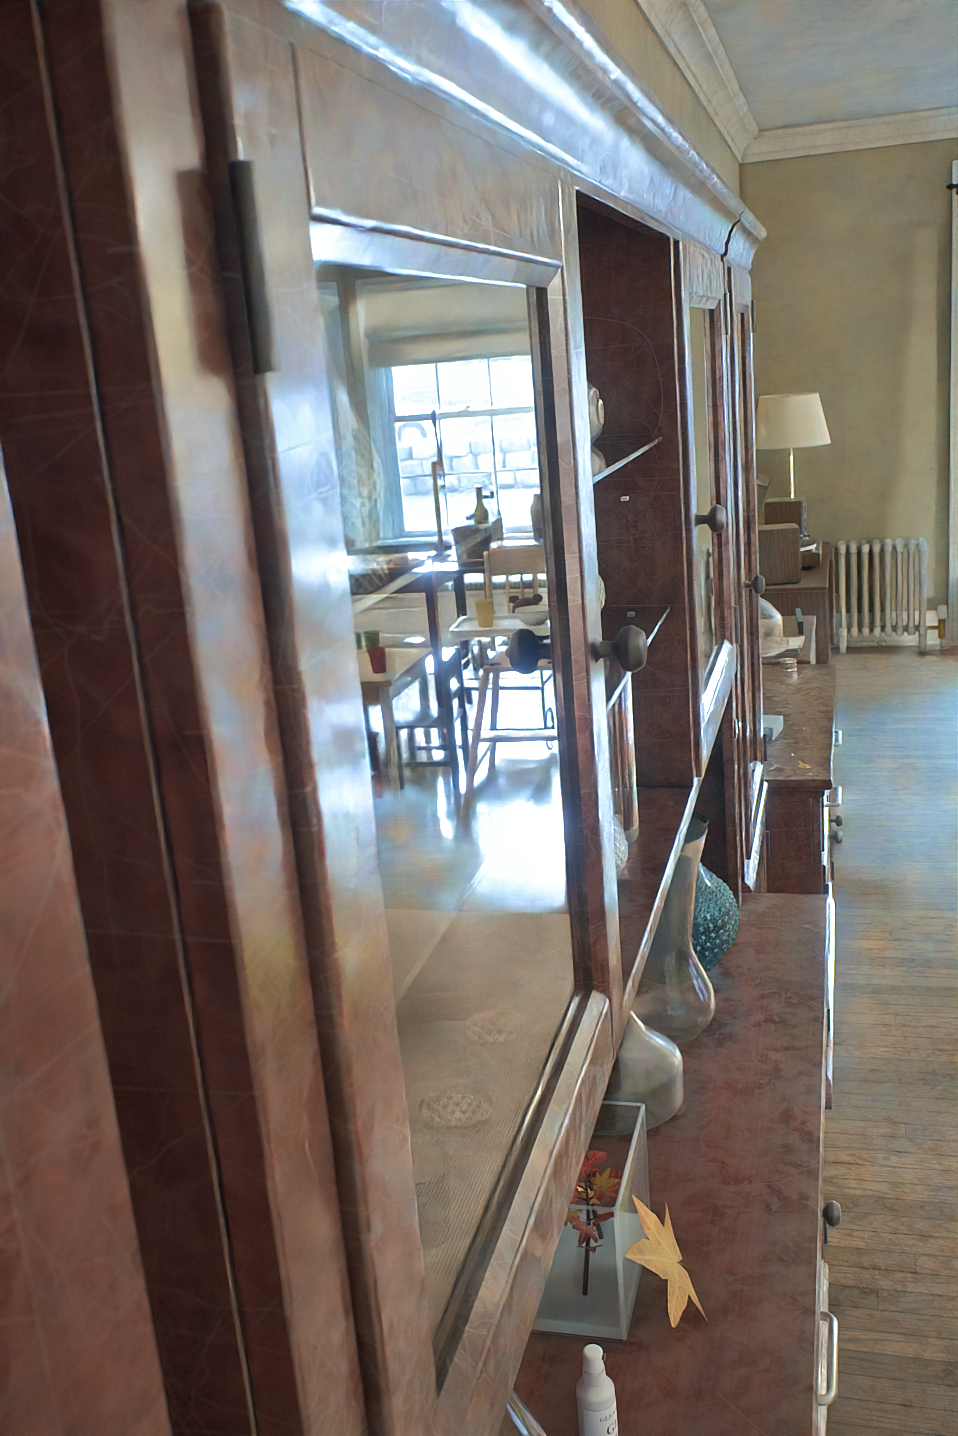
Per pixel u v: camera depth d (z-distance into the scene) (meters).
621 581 1.570
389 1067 0.515
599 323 1.496
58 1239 0.314
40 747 0.309
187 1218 0.443
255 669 0.421
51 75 0.350
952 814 4.879
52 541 0.386
